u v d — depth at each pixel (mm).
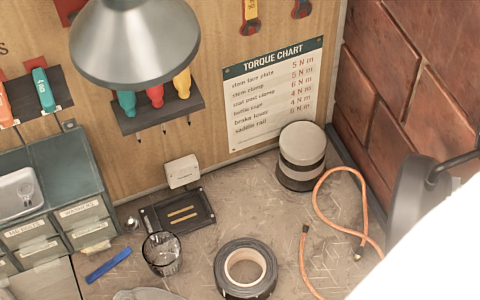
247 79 1318
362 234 1450
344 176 1549
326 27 1287
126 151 1352
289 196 1525
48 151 1202
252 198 1525
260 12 1180
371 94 1318
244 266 1436
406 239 956
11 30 998
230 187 1542
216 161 1517
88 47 688
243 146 1509
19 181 1165
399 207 953
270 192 1532
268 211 1506
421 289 74
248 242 1413
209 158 1495
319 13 1246
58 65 1088
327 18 1267
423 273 76
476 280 72
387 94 1250
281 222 1490
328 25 1285
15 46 1025
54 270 1662
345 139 1558
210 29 1165
